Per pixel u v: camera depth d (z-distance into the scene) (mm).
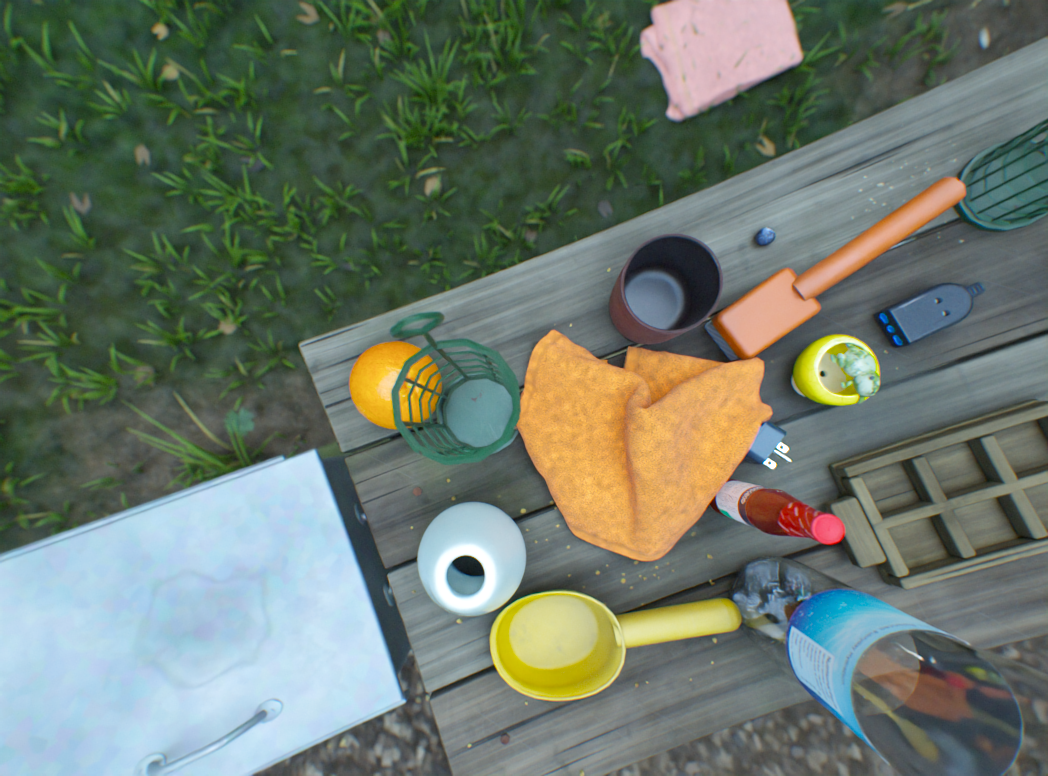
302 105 1278
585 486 481
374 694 691
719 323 479
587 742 506
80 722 690
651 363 507
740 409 478
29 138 1271
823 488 515
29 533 1243
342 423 516
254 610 694
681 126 1280
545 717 507
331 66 1266
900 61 1281
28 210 1266
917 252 523
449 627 509
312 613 694
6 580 695
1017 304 521
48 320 1259
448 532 423
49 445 1250
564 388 497
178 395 1255
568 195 1274
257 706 690
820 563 513
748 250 523
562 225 1272
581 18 1286
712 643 510
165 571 695
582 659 505
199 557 696
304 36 1283
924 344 520
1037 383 519
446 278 1266
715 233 523
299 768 1226
